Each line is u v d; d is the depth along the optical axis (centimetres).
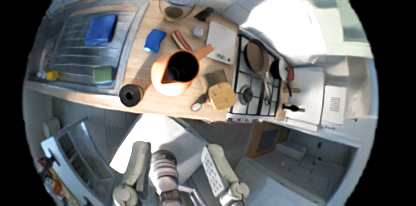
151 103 44.8
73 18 17.6
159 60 33.0
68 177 26.4
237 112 69.1
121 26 34.4
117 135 112.1
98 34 28.6
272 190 110.9
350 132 32.6
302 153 180.8
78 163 79.0
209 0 40.6
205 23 49.7
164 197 34.5
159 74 31.9
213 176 5.6
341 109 37.1
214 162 6.2
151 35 38.5
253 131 205.4
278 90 83.3
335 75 54.1
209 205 83.7
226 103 42.2
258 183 139.9
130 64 39.2
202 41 50.3
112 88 37.0
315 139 201.4
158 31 39.4
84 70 29.9
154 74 33.2
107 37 30.4
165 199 33.7
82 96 30.5
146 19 38.3
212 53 51.2
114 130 110.1
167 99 47.3
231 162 192.9
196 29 44.5
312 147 203.7
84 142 88.9
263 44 62.2
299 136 261.3
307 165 152.6
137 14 35.8
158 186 41.6
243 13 45.3
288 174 140.8
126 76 39.2
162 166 52.5
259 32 58.5
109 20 29.3
